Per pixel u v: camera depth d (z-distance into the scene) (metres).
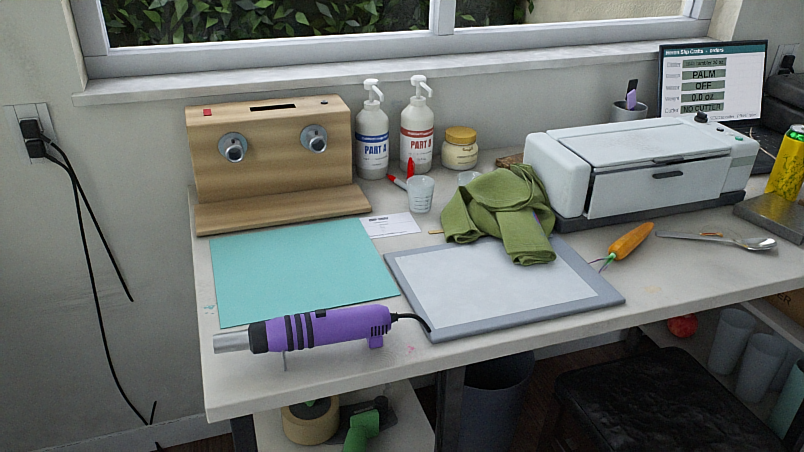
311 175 1.198
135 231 1.286
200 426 1.593
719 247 1.084
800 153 1.173
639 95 1.537
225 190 1.155
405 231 1.107
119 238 1.282
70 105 1.125
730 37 1.545
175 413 1.560
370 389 1.191
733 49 1.492
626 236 1.052
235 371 0.794
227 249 1.040
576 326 0.889
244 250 1.039
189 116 1.113
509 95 1.416
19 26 1.039
